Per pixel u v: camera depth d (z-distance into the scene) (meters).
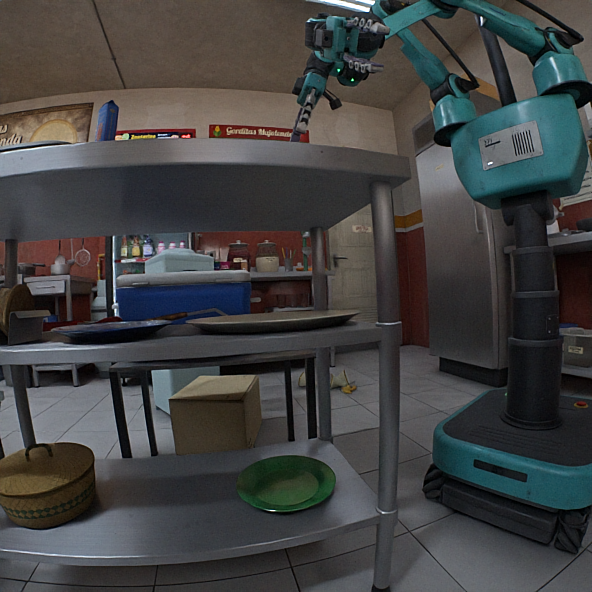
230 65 2.611
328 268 3.266
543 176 0.631
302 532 0.444
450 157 1.878
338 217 0.705
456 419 0.837
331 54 0.483
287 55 2.533
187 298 0.914
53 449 0.501
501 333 1.667
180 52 2.323
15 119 2.342
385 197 0.471
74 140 2.552
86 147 0.332
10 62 1.798
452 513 0.714
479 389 1.722
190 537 0.424
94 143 0.335
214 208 0.578
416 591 0.477
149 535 0.417
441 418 1.385
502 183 0.722
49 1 1.379
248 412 1.212
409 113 3.209
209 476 0.625
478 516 0.627
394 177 0.455
